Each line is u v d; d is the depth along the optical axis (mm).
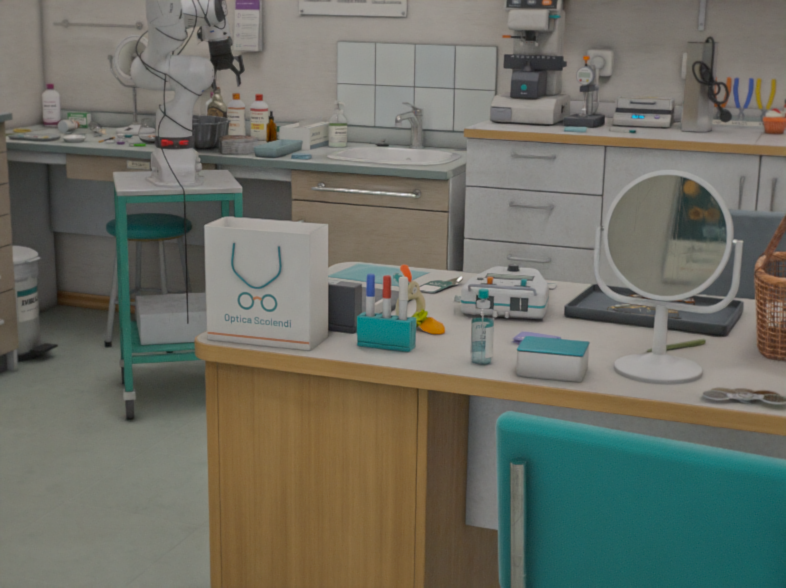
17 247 4458
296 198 4174
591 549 1466
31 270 4425
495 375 1965
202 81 3813
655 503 1404
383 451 2077
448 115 4468
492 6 4335
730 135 3805
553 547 1490
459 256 4168
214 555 2243
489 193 3929
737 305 2372
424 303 2230
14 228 4909
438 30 4421
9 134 4644
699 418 1842
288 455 2142
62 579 2852
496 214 3936
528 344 1970
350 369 2024
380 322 2084
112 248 5101
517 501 1459
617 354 2087
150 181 3850
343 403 2082
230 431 2172
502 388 1939
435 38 4431
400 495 2084
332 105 4625
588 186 3814
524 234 3919
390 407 2054
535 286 2309
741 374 1989
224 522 2220
